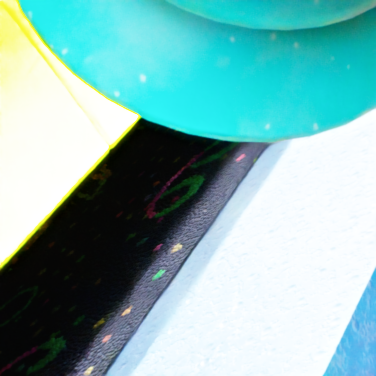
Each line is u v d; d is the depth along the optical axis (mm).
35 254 610
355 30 56
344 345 291
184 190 521
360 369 295
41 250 612
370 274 312
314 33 54
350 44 56
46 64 349
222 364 323
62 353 426
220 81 54
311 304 320
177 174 559
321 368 282
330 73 55
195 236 445
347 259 331
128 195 592
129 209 562
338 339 290
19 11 344
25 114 337
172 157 601
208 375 323
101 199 629
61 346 435
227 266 393
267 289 351
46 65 349
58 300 499
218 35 53
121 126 375
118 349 387
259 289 355
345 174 398
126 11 53
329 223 366
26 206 329
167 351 360
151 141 681
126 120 377
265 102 54
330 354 285
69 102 355
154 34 53
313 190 405
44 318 488
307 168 432
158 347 368
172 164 586
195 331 359
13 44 338
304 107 55
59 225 632
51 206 338
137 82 54
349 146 422
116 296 445
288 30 54
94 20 53
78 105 361
